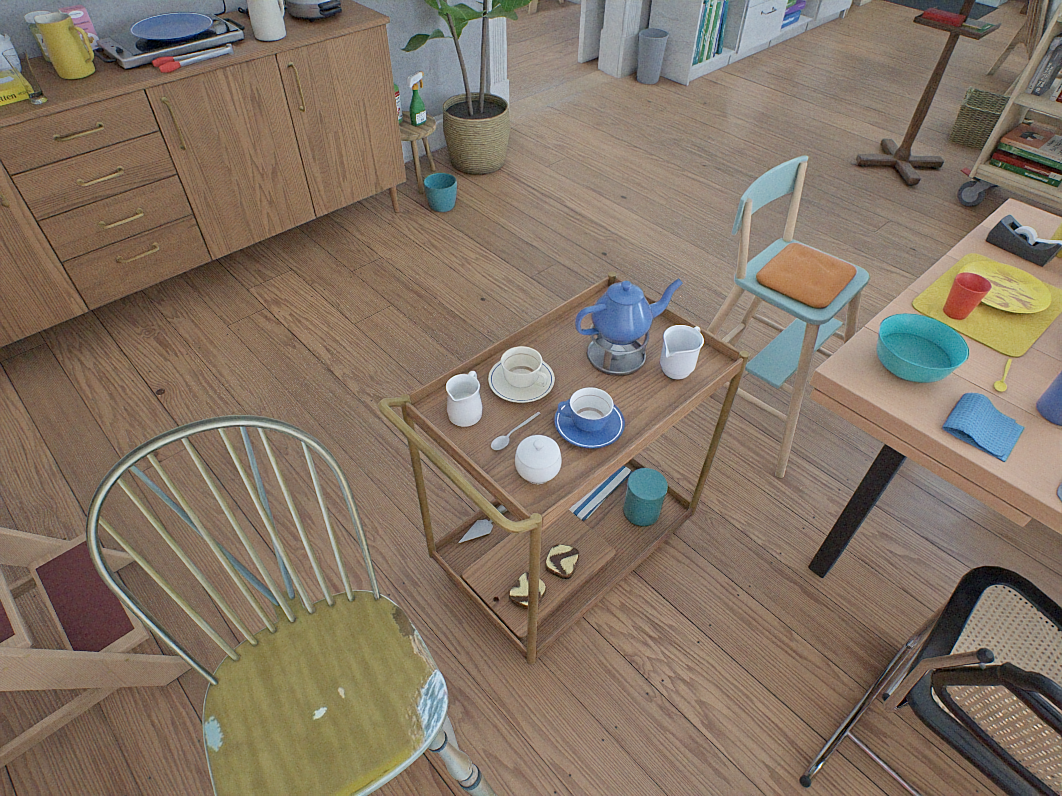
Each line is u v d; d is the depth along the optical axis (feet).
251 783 3.766
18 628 4.477
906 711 5.467
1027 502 3.994
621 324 4.557
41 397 7.747
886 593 6.181
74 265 7.557
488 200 10.827
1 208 6.789
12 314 7.391
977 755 3.876
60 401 7.708
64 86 6.902
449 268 9.552
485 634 5.871
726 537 6.571
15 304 7.357
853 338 4.895
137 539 6.481
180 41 7.427
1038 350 4.830
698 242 10.072
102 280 7.855
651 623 5.957
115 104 6.980
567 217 10.506
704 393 4.692
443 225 10.311
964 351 4.456
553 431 4.510
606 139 12.337
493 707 5.452
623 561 6.003
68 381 7.929
